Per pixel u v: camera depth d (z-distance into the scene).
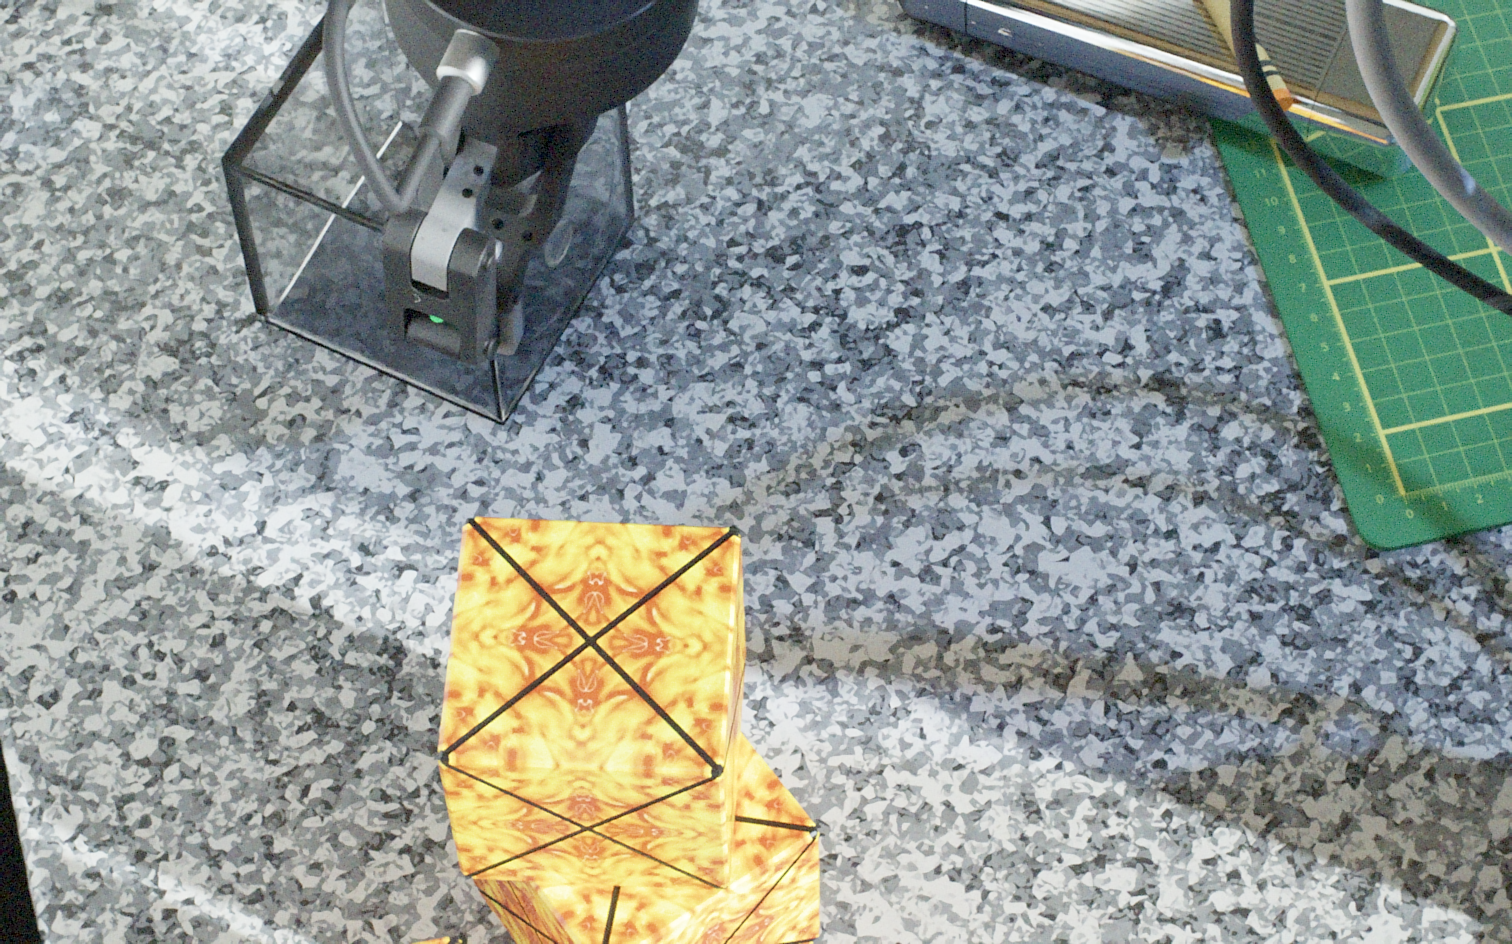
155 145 1.093
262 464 1.038
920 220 1.074
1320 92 1.059
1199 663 1.001
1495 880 0.966
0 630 1.013
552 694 0.858
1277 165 1.078
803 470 1.033
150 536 1.027
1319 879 0.968
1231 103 1.070
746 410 1.043
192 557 1.023
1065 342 1.053
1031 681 0.999
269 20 1.116
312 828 0.981
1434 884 0.966
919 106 1.095
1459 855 0.970
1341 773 0.983
